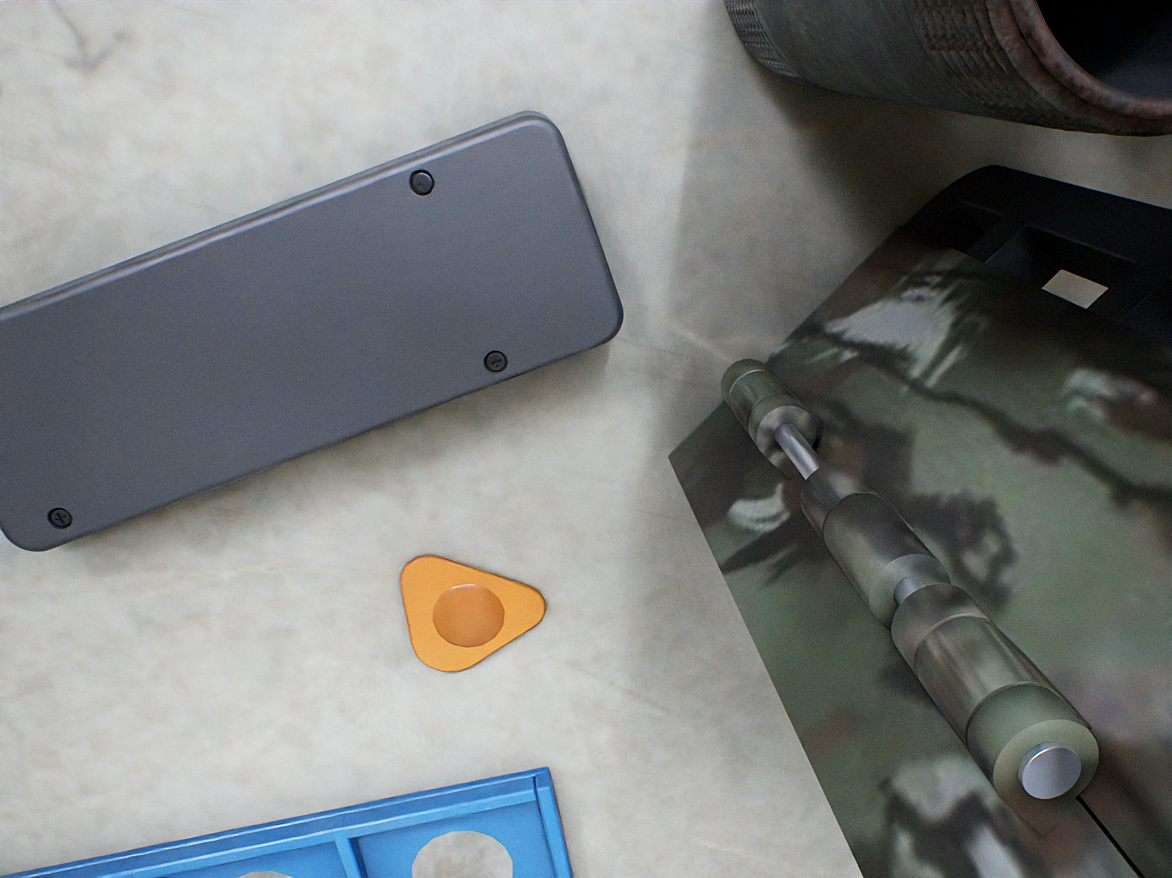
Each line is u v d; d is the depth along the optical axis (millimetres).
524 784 226
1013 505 118
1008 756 85
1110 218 142
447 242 176
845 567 120
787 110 186
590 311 183
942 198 185
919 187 194
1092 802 87
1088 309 133
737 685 229
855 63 130
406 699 221
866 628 123
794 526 150
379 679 218
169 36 171
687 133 186
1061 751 85
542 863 237
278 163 180
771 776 239
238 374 180
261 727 219
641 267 193
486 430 201
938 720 106
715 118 185
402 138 181
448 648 216
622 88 182
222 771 222
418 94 178
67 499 184
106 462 183
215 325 176
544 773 228
